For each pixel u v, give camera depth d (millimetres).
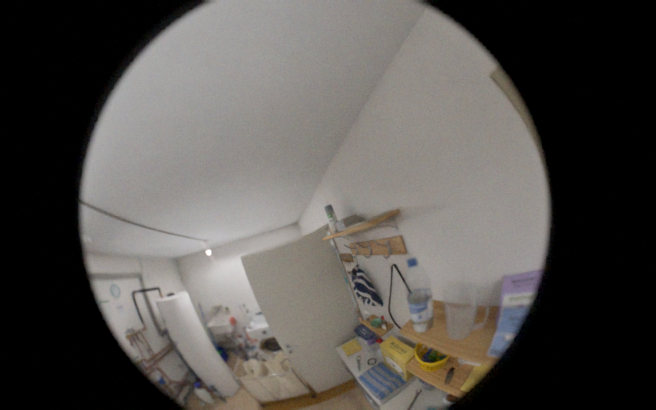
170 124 208
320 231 1269
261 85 270
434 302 342
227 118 326
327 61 245
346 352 777
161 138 219
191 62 97
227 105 281
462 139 188
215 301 1953
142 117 109
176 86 126
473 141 159
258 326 1602
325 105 429
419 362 217
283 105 374
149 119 135
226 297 2056
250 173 688
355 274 886
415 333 261
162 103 133
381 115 413
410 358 319
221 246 2336
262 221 1764
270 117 405
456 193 256
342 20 107
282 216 1908
